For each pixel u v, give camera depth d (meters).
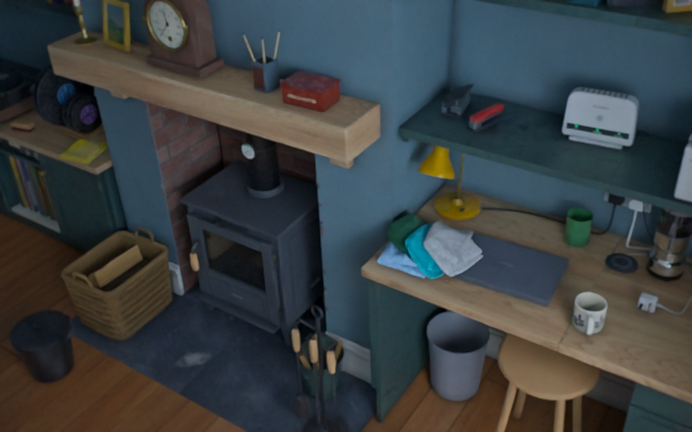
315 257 3.078
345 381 2.957
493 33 2.383
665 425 2.029
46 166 3.453
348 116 2.213
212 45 2.491
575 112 2.182
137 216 3.355
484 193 2.703
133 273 3.229
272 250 2.830
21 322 3.008
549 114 2.362
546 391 2.300
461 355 2.705
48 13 3.190
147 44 2.755
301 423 2.792
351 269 2.719
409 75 2.296
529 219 2.567
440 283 2.303
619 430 2.729
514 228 2.527
